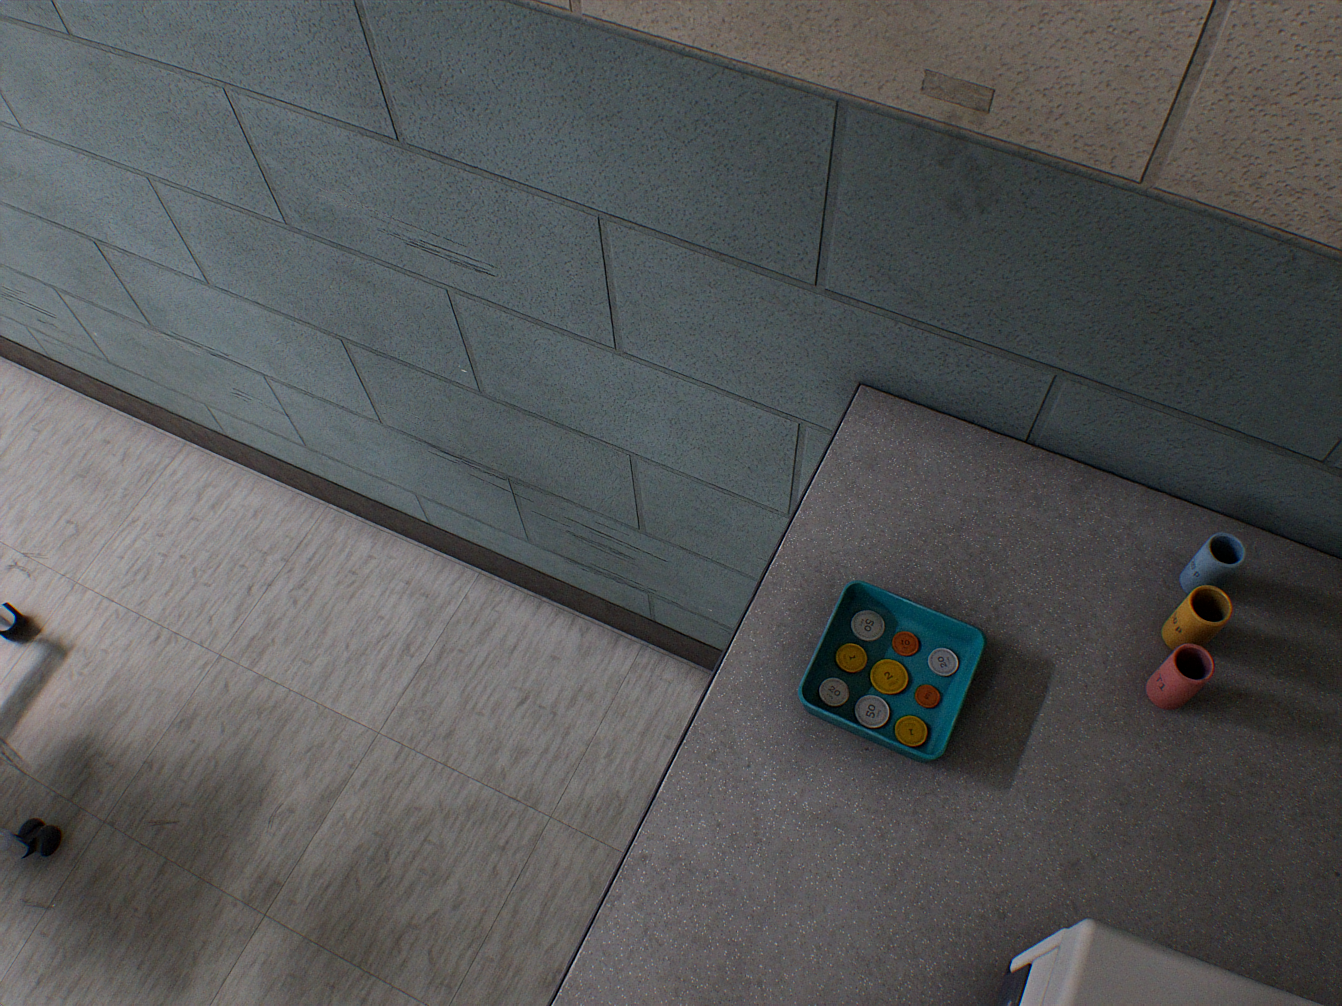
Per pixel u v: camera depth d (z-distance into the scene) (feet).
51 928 5.493
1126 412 2.960
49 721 6.018
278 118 3.589
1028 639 2.949
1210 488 3.057
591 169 3.113
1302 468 2.833
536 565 5.946
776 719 2.866
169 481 6.714
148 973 5.388
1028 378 3.020
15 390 7.071
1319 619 2.949
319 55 3.233
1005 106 2.358
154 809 5.778
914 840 2.714
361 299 4.351
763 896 2.664
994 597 3.008
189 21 3.366
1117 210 2.447
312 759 5.882
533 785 5.781
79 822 5.751
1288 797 2.731
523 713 5.964
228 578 6.396
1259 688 2.866
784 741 2.838
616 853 5.608
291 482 6.594
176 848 5.680
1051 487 3.161
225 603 6.322
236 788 5.820
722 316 3.397
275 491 6.659
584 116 2.953
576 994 2.574
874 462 3.216
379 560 6.421
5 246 5.597
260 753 5.905
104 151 4.292
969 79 2.343
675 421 4.042
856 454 3.231
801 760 2.814
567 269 3.561
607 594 5.828
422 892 5.547
